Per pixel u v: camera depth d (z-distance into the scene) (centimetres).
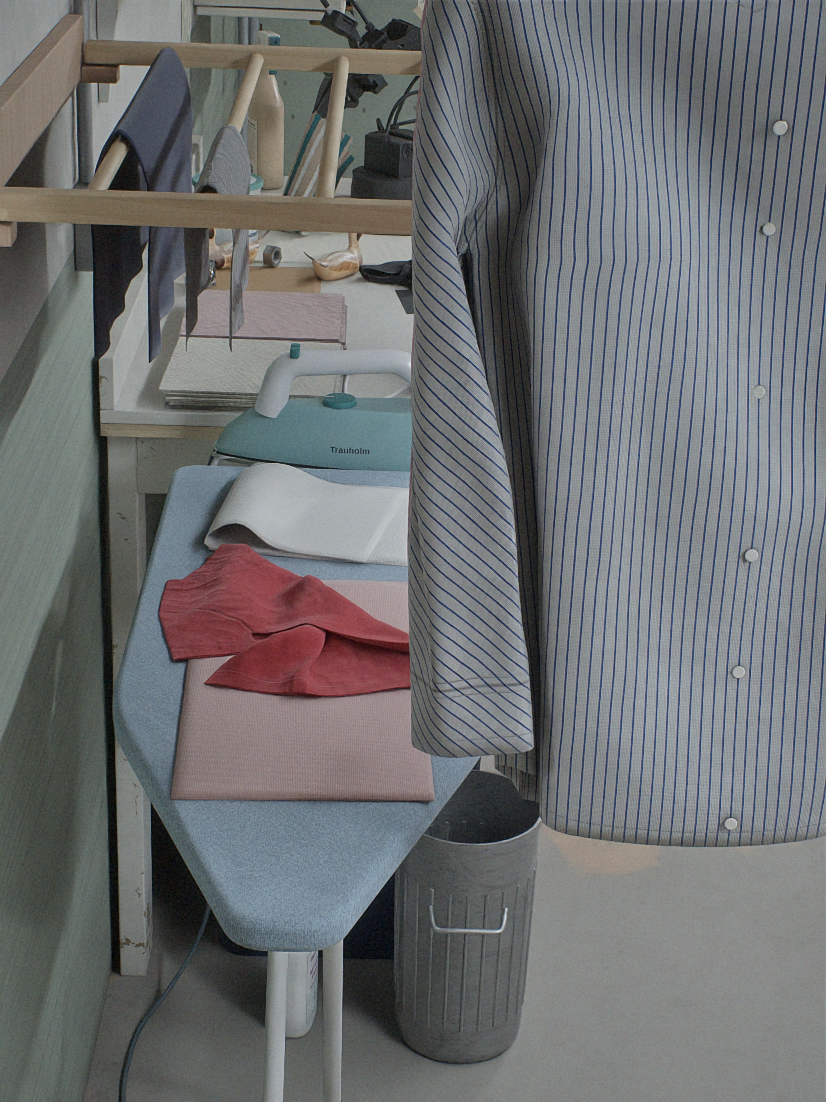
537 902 321.6
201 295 301.1
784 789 158.5
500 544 149.7
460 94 138.1
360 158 522.3
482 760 362.3
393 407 250.1
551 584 151.3
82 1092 272.6
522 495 150.6
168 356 282.6
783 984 304.0
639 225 141.3
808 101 138.9
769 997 300.9
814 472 150.6
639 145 140.8
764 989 302.7
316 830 170.9
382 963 305.2
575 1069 283.9
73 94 238.5
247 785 176.7
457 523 149.5
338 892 162.5
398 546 224.7
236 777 177.9
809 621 154.6
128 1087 276.9
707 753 157.8
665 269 143.1
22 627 214.3
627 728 156.0
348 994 297.8
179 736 184.2
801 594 154.1
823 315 147.4
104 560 278.9
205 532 227.3
